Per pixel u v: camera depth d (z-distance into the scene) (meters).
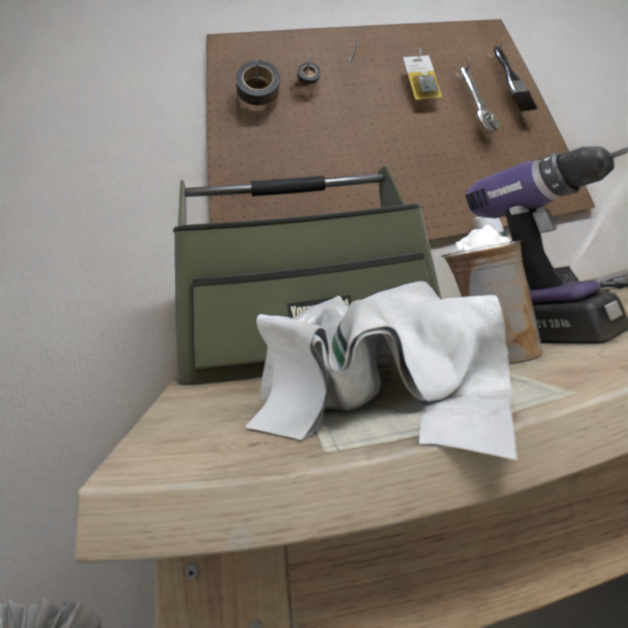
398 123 0.975
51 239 0.802
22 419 0.605
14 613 0.340
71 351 0.680
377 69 1.069
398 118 0.983
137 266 0.782
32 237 0.801
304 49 1.101
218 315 0.450
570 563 0.183
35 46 1.105
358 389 0.258
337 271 0.494
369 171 0.899
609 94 1.073
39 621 0.332
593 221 0.852
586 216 0.860
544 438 0.201
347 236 0.535
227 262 0.500
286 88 1.025
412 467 0.195
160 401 0.356
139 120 0.983
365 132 0.958
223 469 0.205
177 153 0.936
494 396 0.245
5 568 0.474
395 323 0.331
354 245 0.529
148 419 0.303
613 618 0.435
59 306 0.725
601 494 0.205
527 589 0.177
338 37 1.130
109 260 0.786
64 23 1.159
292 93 1.017
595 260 0.798
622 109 1.042
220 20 1.185
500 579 0.182
